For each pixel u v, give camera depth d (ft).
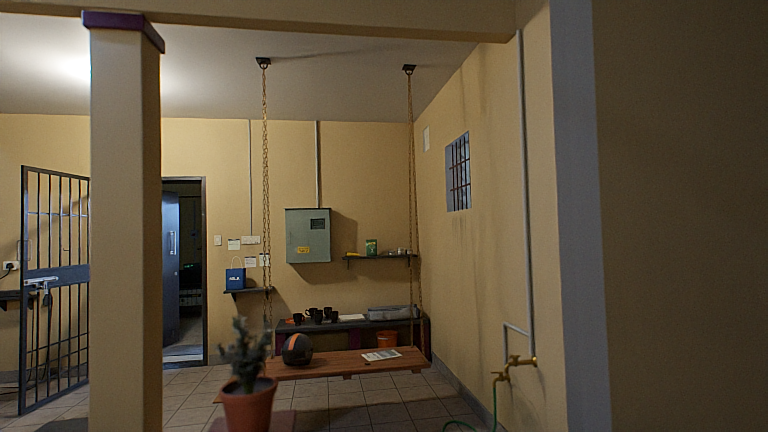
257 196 14.412
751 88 6.878
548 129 6.391
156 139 6.809
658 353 6.380
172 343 16.724
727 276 6.648
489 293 8.788
